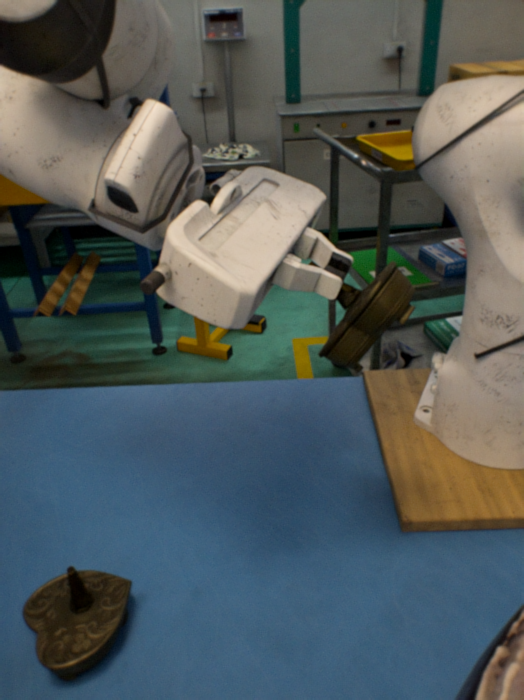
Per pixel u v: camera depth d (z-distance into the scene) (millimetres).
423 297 1666
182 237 373
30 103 424
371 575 554
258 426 752
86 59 358
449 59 3329
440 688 463
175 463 699
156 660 492
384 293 401
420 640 497
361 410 771
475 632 501
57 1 325
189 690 470
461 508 596
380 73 3353
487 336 590
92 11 335
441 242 2032
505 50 3318
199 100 3389
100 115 433
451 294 1682
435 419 686
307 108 2924
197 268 367
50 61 348
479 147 509
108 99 418
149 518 627
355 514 619
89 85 399
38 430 766
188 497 650
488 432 633
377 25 3224
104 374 2283
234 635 508
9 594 554
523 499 603
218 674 480
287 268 420
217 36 3095
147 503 646
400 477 637
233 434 740
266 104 3415
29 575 571
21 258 3375
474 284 586
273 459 697
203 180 468
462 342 632
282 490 653
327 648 494
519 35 3281
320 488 653
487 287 569
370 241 2029
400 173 1458
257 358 2333
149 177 389
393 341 1982
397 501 609
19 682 482
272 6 3156
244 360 2324
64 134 421
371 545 583
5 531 621
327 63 3314
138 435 747
